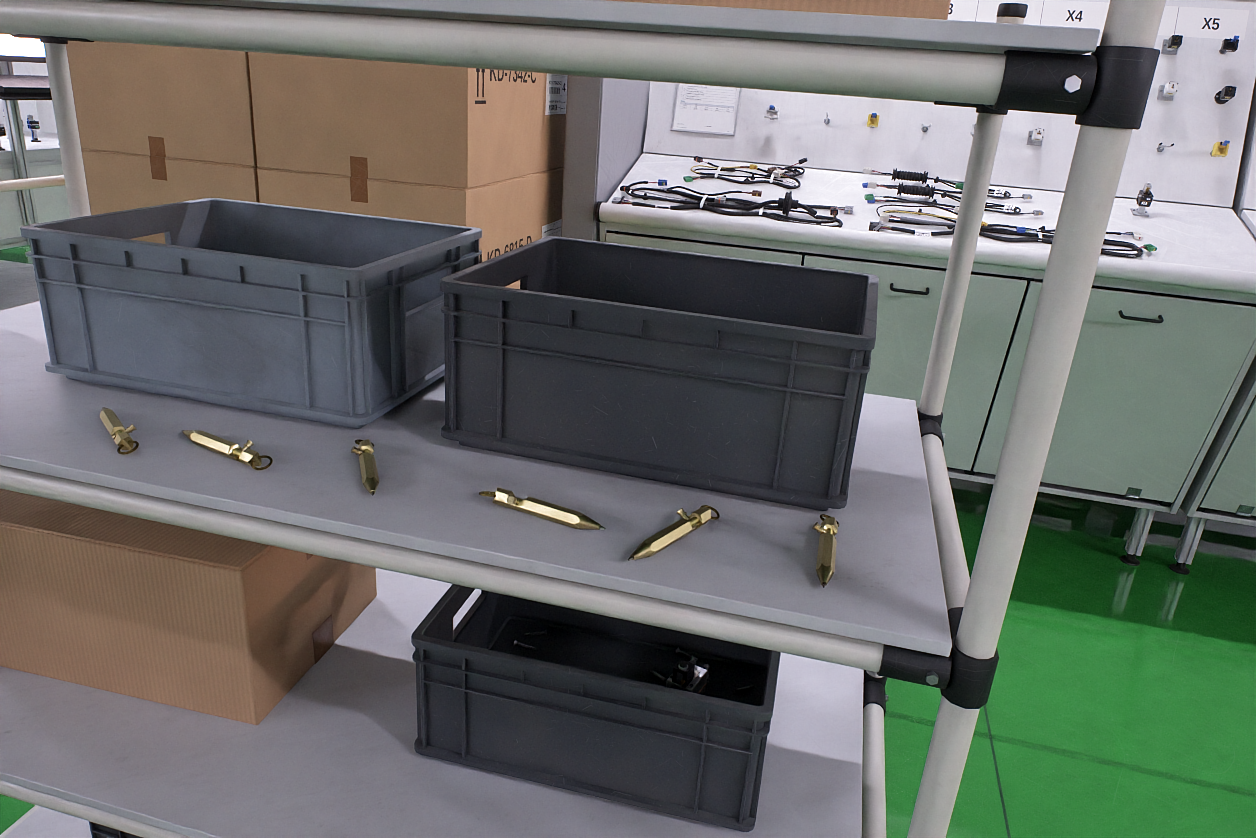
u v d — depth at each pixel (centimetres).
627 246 104.7
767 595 65.8
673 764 93.5
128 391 95.4
